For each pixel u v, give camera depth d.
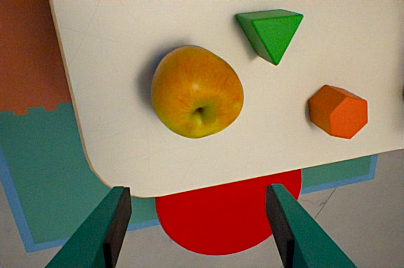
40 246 0.926
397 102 0.381
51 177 0.854
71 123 0.813
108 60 0.291
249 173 0.372
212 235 0.669
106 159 0.326
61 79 0.769
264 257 1.149
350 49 0.342
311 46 0.330
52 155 0.833
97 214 0.110
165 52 0.300
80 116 0.304
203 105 0.259
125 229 0.118
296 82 0.342
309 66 0.338
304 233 0.100
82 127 0.308
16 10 0.696
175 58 0.254
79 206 0.904
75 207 0.903
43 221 0.896
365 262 1.284
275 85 0.338
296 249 0.097
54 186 0.865
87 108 0.303
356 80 0.358
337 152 0.389
